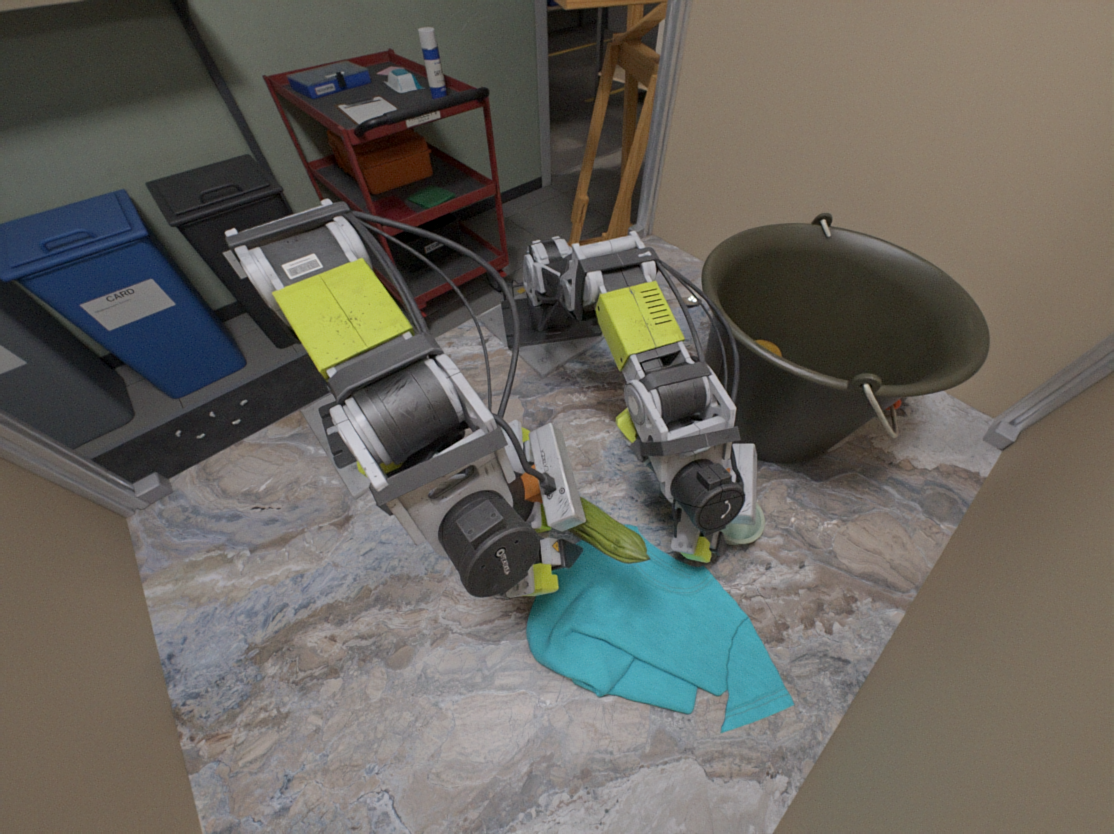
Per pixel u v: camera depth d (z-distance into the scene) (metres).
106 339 1.408
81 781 0.333
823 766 0.410
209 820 0.404
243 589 0.534
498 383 0.740
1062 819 0.205
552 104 3.671
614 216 1.526
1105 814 0.192
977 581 0.430
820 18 0.590
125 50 1.321
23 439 0.463
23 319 1.305
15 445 0.466
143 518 0.593
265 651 0.491
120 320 1.401
